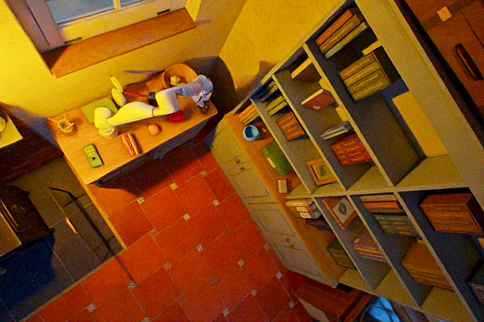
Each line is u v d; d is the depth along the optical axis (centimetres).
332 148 142.5
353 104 115.9
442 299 140.3
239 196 267.2
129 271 219.9
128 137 163.3
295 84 143.5
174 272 232.3
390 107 123.9
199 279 238.6
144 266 224.7
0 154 155.9
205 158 264.0
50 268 200.8
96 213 219.3
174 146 231.7
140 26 138.6
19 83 113.6
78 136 157.0
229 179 264.6
